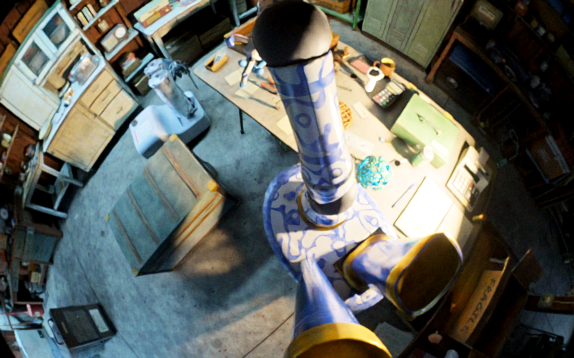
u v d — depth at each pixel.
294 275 0.586
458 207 0.826
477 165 0.800
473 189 0.807
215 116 1.848
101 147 1.633
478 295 0.644
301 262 0.569
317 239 0.611
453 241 0.273
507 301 0.584
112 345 1.130
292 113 0.277
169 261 1.252
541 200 1.388
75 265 1.386
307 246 0.606
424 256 0.268
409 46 1.854
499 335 0.473
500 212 1.504
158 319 1.303
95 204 1.614
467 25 1.253
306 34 0.186
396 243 0.399
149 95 1.995
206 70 1.091
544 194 1.362
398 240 0.413
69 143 1.208
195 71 1.095
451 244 0.271
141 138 1.403
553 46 0.521
